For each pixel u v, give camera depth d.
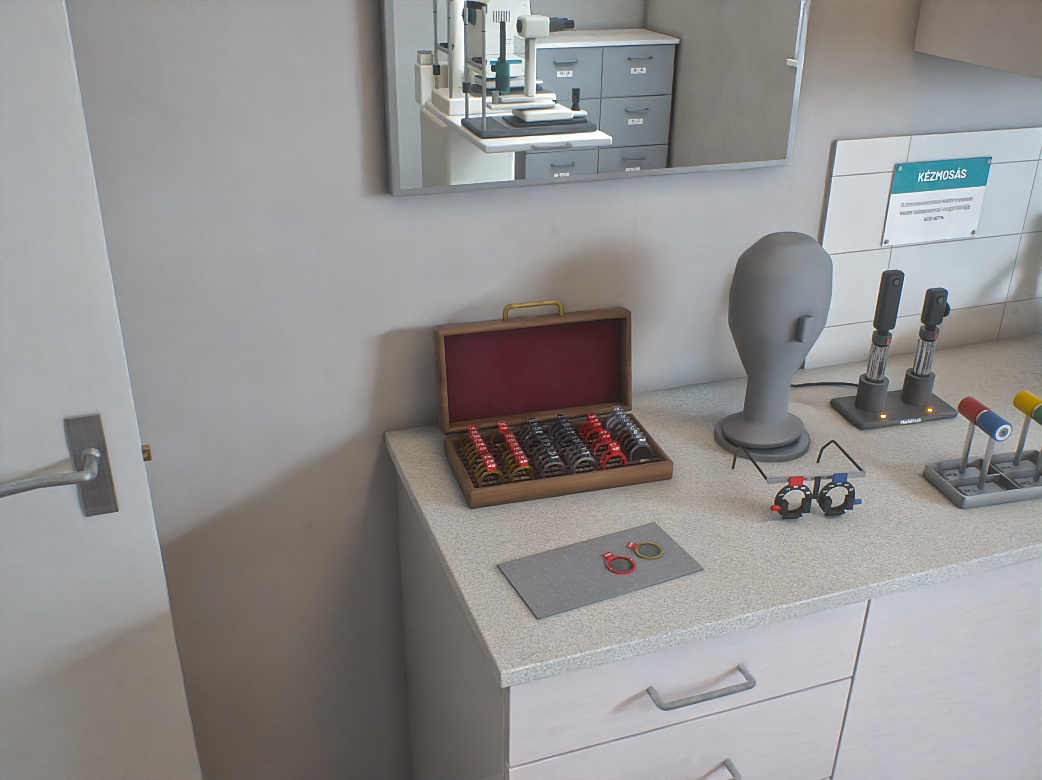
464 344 1.563
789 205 1.716
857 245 1.791
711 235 1.690
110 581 1.411
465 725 1.432
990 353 1.948
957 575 1.342
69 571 1.383
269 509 1.631
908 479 1.525
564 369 1.622
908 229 1.810
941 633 1.410
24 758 1.484
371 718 1.893
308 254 1.474
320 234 1.467
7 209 1.163
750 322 1.480
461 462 1.499
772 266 1.446
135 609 1.444
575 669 1.177
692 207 1.655
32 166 1.153
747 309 1.474
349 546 1.713
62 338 1.247
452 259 1.553
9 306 1.209
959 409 1.489
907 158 1.747
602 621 1.222
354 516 1.691
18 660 1.412
